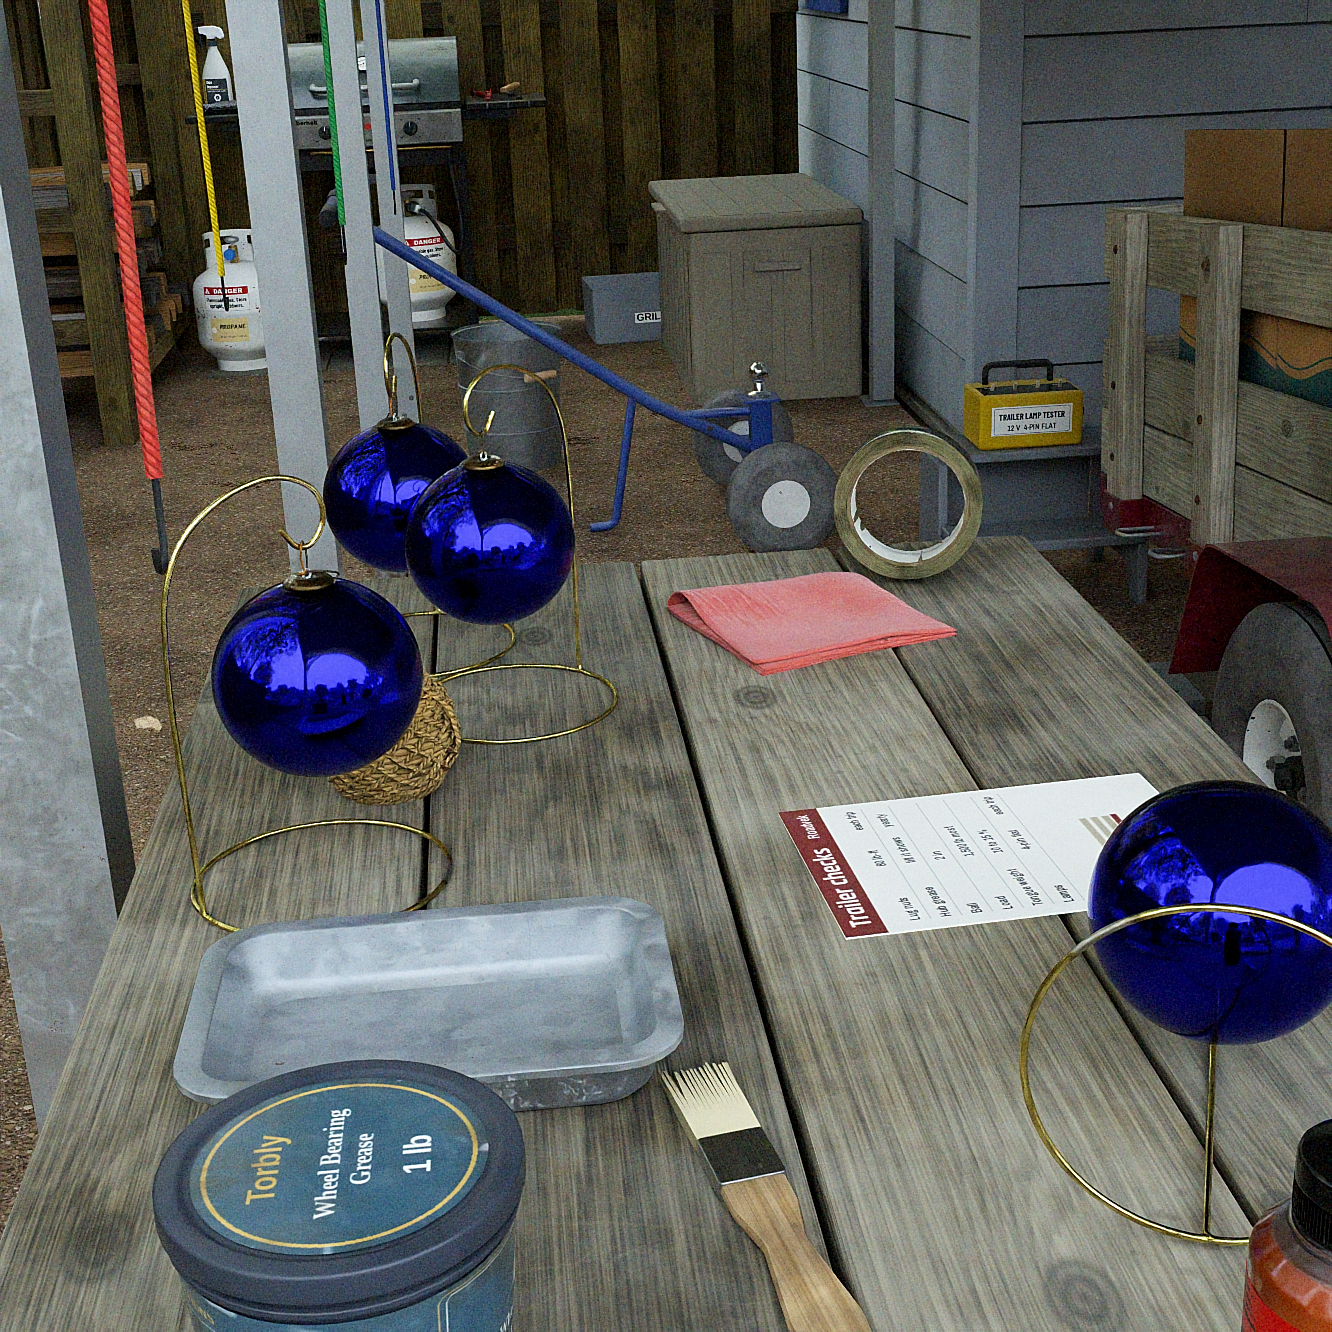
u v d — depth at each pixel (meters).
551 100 6.998
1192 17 4.710
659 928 0.825
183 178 6.912
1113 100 4.761
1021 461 4.094
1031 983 0.827
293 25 6.770
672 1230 0.677
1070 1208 0.679
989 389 3.958
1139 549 3.863
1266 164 2.799
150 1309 0.648
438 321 6.714
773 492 4.231
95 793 1.035
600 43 6.946
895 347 5.935
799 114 7.384
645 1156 0.719
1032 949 0.855
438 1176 0.568
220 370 6.562
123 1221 0.695
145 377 0.981
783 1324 0.628
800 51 7.269
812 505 4.248
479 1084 0.612
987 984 0.827
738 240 5.621
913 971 0.841
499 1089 0.737
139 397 0.983
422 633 1.295
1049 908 0.888
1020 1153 0.711
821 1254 0.661
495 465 1.095
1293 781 2.494
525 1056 0.733
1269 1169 0.696
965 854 0.944
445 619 1.321
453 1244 0.540
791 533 4.264
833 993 0.826
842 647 1.218
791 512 4.249
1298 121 4.829
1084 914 0.883
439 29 6.876
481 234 7.084
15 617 0.997
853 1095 0.752
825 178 6.929
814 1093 0.754
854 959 0.853
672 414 4.467
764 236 5.624
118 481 5.202
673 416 4.470
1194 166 3.082
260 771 1.082
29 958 1.065
